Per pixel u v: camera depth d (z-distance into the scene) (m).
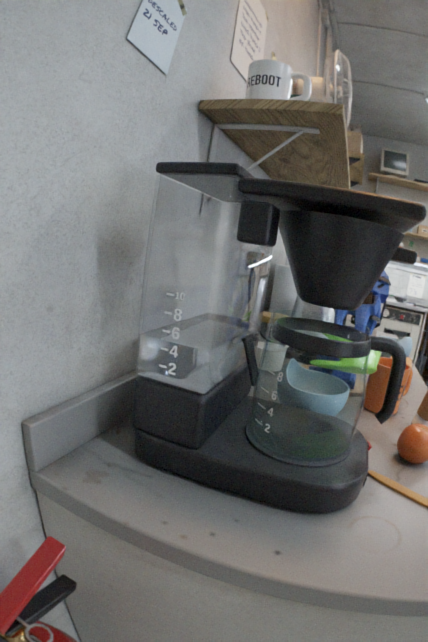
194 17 0.415
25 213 0.277
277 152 0.712
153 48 0.358
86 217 0.357
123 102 0.353
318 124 0.499
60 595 0.243
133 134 0.390
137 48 0.335
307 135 0.565
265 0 0.659
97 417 0.418
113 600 0.331
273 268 1.252
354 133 2.568
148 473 0.368
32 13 0.185
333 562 0.253
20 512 0.317
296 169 0.834
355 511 0.328
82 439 0.393
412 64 1.892
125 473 0.360
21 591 0.198
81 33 0.250
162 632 0.313
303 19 1.082
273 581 0.235
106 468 0.361
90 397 0.401
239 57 0.604
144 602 0.308
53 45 0.228
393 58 1.913
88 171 0.339
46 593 0.238
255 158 0.794
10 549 0.297
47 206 0.300
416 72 1.987
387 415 0.379
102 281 0.409
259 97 0.491
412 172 3.667
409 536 0.279
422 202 3.690
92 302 0.400
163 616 0.303
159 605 0.300
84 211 0.352
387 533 0.288
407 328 3.437
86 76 0.285
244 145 0.698
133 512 0.299
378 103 2.822
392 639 0.206
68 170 0.312
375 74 2.267
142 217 0.457
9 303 0.284
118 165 0.382
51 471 0.331
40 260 0.310
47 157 0.281
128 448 0.411
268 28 0.727
